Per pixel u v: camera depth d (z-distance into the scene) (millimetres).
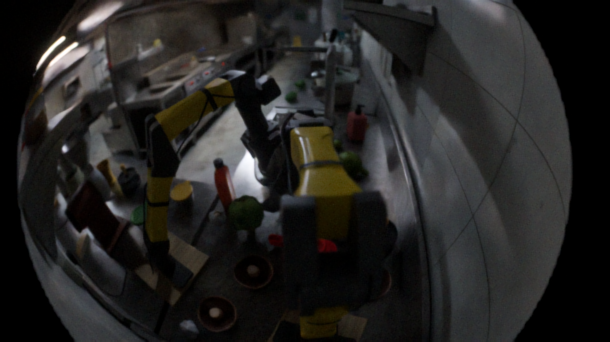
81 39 1286
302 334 333
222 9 3721
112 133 2372
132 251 642
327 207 211
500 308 139
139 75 2222
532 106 133
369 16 538
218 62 2899
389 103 1116
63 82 2749
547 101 86
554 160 88
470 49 287
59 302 58
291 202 192
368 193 198
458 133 395
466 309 234
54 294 58
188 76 2388
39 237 159
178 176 2285
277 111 1416
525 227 149
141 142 2538
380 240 186
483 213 276
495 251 213
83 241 596
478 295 217
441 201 463
